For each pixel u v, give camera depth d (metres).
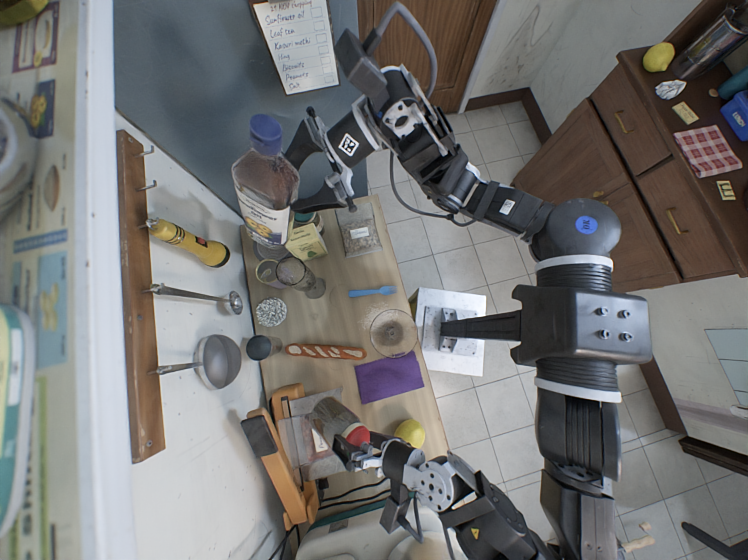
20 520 0.122
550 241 0.375
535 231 0.396
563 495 0.305
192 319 0.502
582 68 1.395
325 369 0.710
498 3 1.219
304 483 0.591
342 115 0.559
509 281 1.594
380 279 0.765
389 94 0.273
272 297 0.730
